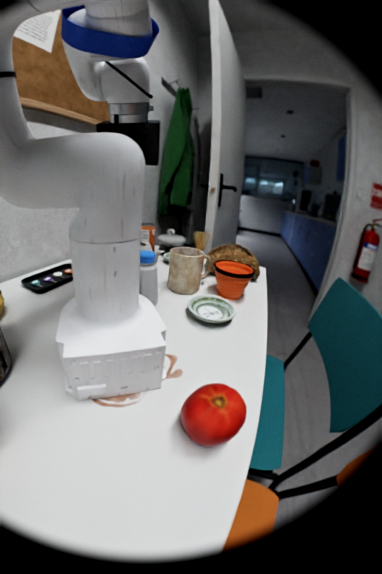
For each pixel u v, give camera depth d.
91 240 0.182
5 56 0.101
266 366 0.585
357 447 0.441
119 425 0.174
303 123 2.456
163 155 1.049
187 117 0.967
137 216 0.196
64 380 0.224
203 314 0.369
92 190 0.167
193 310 0.376
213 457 0.138
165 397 0.211
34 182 0.165
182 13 0.861
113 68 0.228
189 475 0.124
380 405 0.142
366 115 0.752
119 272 0.198
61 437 0.153
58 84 0.443
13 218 0.482
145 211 1.077
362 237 0.995
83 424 0.171
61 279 0.507
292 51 0.854
